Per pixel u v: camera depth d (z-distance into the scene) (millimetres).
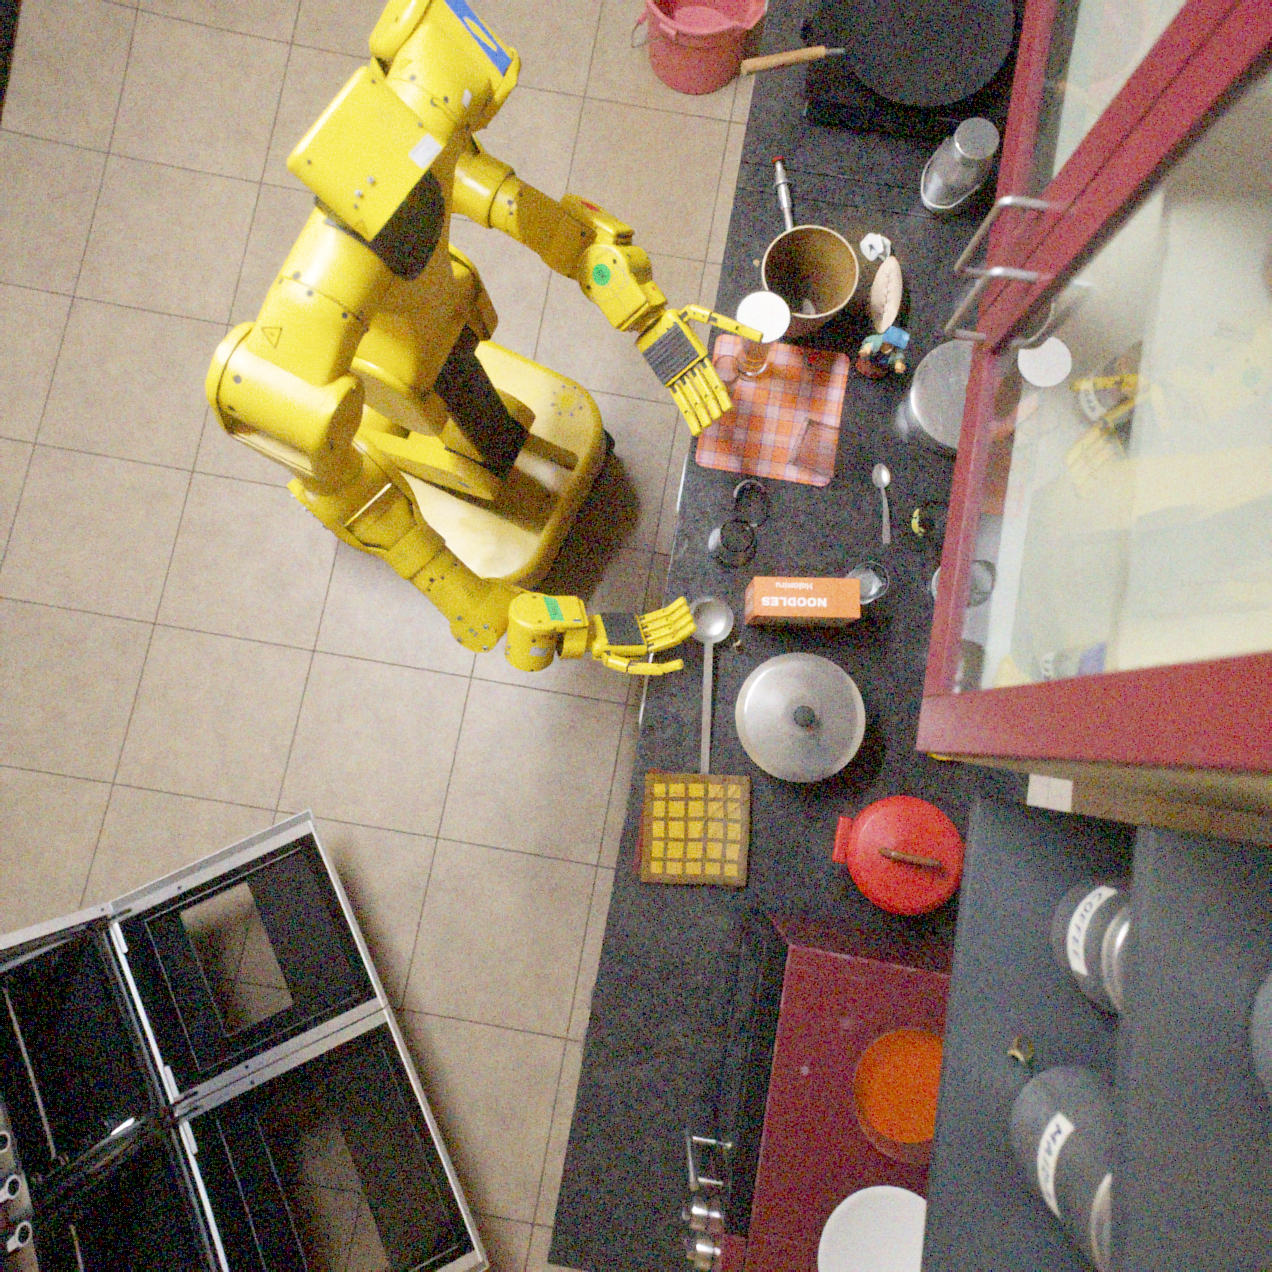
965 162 1545
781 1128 1224
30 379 2531
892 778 1549
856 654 1576
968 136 1535
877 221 1677
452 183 1117
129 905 2071
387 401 1448
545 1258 2251
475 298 1456
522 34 2666
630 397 2529
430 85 1046
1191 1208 599
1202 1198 600
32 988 2019
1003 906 932
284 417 1051
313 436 1054
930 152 1694
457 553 2087
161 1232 1961
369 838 2375
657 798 1530
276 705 2419
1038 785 1445
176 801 2387
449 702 2420
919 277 1664
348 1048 2033
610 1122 1479
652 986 1506
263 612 2450
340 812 2384
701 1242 1265
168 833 2377
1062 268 802
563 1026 2317
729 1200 1215
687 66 2532
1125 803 1187
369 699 2421
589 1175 1470
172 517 2483
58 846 2373
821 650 1577
